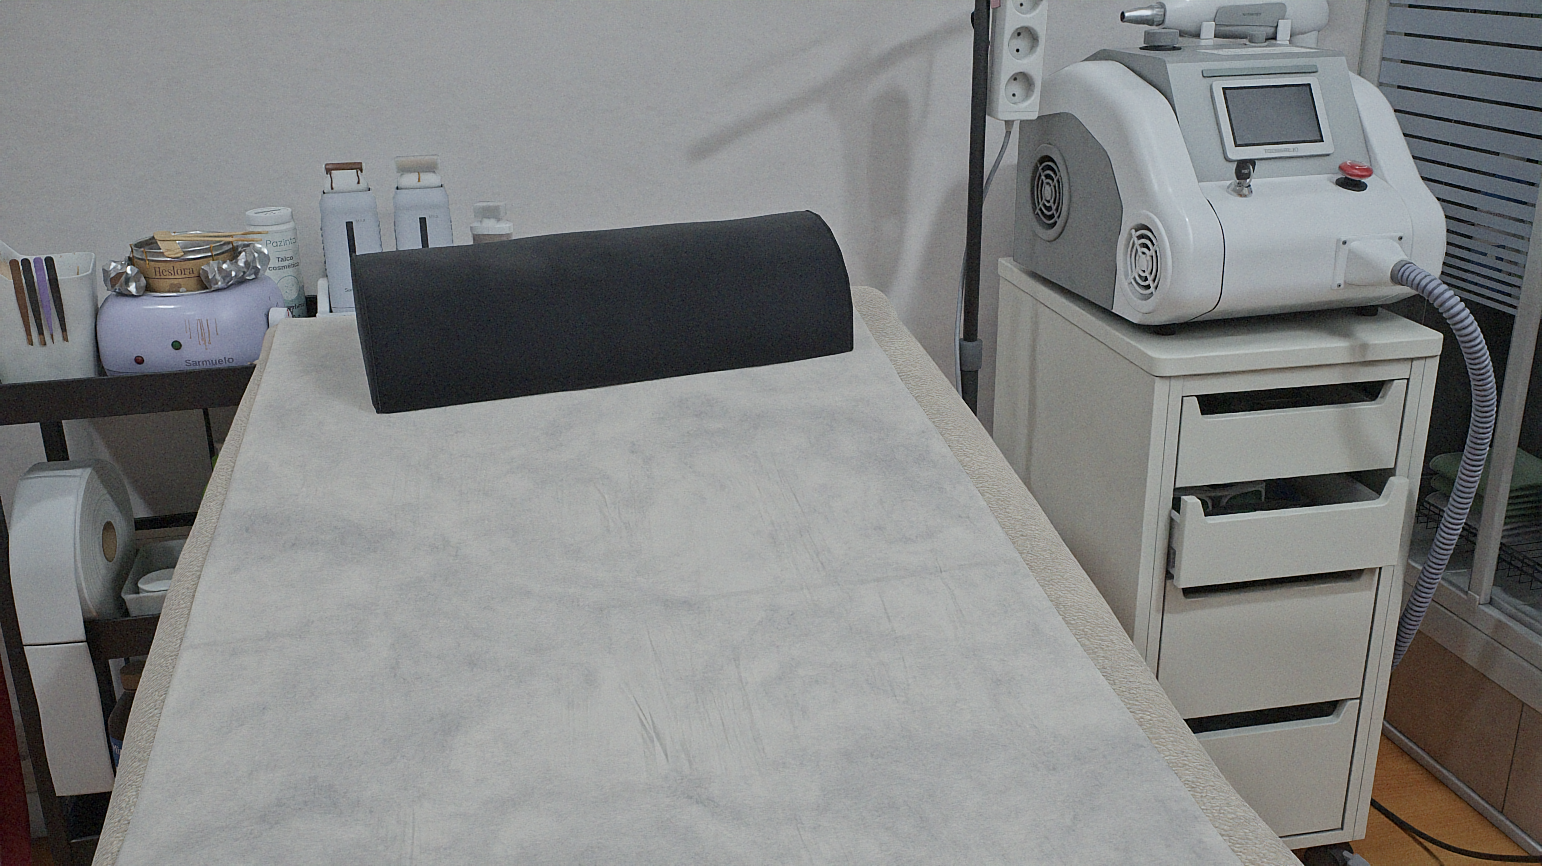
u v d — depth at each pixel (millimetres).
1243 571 1620
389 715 858
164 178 1749
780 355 1328
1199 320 1606
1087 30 1976
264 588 976
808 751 833
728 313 1302
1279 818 1794
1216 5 1782
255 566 1000
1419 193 1594
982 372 2112
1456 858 1902
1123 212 1605
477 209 1715
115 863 736
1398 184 1600
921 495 1105
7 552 1512
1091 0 1963
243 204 1781
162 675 899
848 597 980
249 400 1263
